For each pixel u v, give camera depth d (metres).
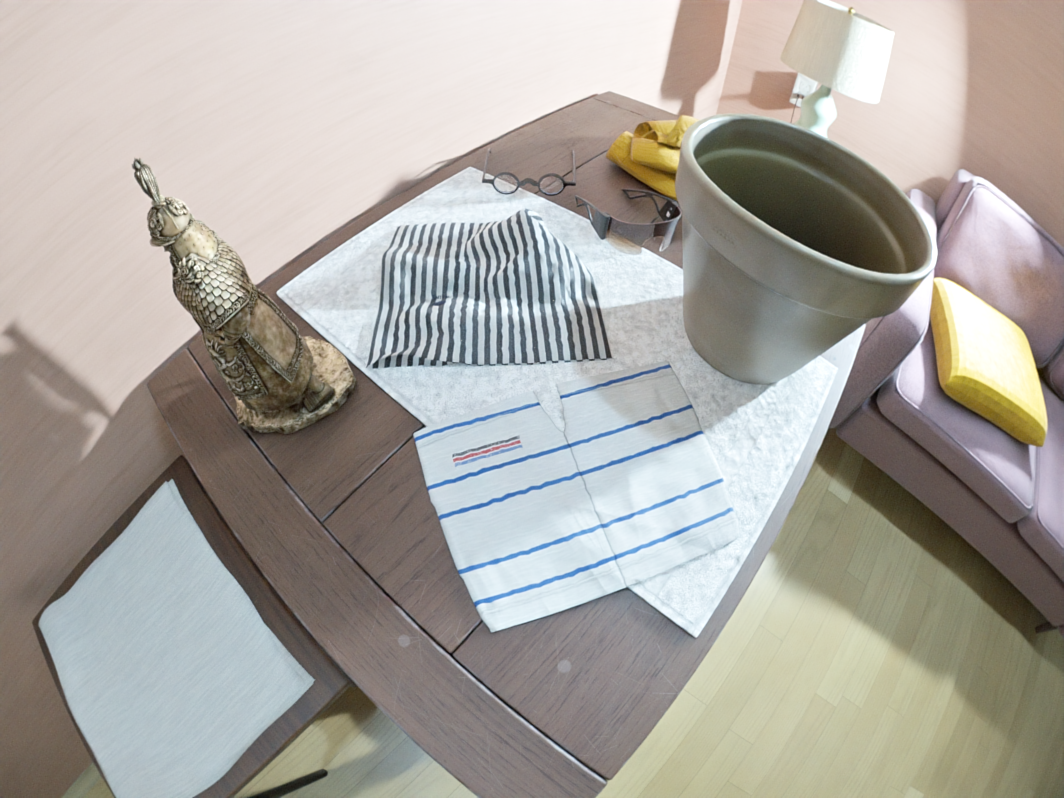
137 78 0.287
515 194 0.640
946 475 0.894
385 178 0.641
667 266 0.559
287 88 0.431
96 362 0.421
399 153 0.630
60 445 0.417
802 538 1.119
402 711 0.313
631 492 0.402
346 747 0.866
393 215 0.620
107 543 0.504
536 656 0.338
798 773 0.791
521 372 0.474
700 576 0.364
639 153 0.624
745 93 1.351
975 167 0.900
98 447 0.472
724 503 0.394
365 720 0.905
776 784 0.785
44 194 0.272
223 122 0.398
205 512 0.538
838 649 0.950
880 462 1.051
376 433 0.444
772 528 0.388
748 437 0.433
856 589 1.030
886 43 0.686
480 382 0.468
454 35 0.550
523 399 0.453
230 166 0.440
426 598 0.363
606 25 0.762
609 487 0.405
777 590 1.050
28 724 0.448
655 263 0.562
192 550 0.506
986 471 0.763
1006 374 0.738
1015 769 0.592
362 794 0.806
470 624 0.352
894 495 1.166
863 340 0.887
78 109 0.254
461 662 0.336
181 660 0.431
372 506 0.405
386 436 0.442
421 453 0.428
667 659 0.333
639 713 0.311
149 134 0.337
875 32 0.666
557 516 0.392
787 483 0.410
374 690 0.321
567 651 0.340
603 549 0.376
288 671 0.438
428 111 0.617
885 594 1.012
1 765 0.363
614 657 0.336
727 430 0.437
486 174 0.672
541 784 0.283
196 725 0.390
